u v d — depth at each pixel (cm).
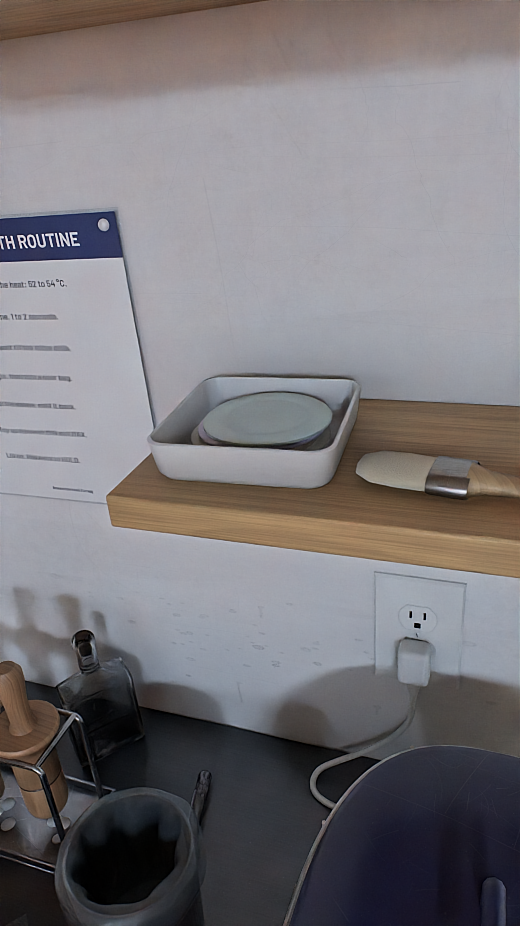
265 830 67.4
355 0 43.0
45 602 80.5
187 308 56.8
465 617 61.7
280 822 68.0
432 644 63.7
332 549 39.6
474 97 43.3
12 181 56.7
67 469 69.1
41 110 53.1
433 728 69.2
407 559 38.2
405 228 48.2
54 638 83.1
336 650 68.7
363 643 67.1
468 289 48.7
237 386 53.0
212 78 47.9
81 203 55.6
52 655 84.8
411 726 70.1
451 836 44.5
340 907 41.6
